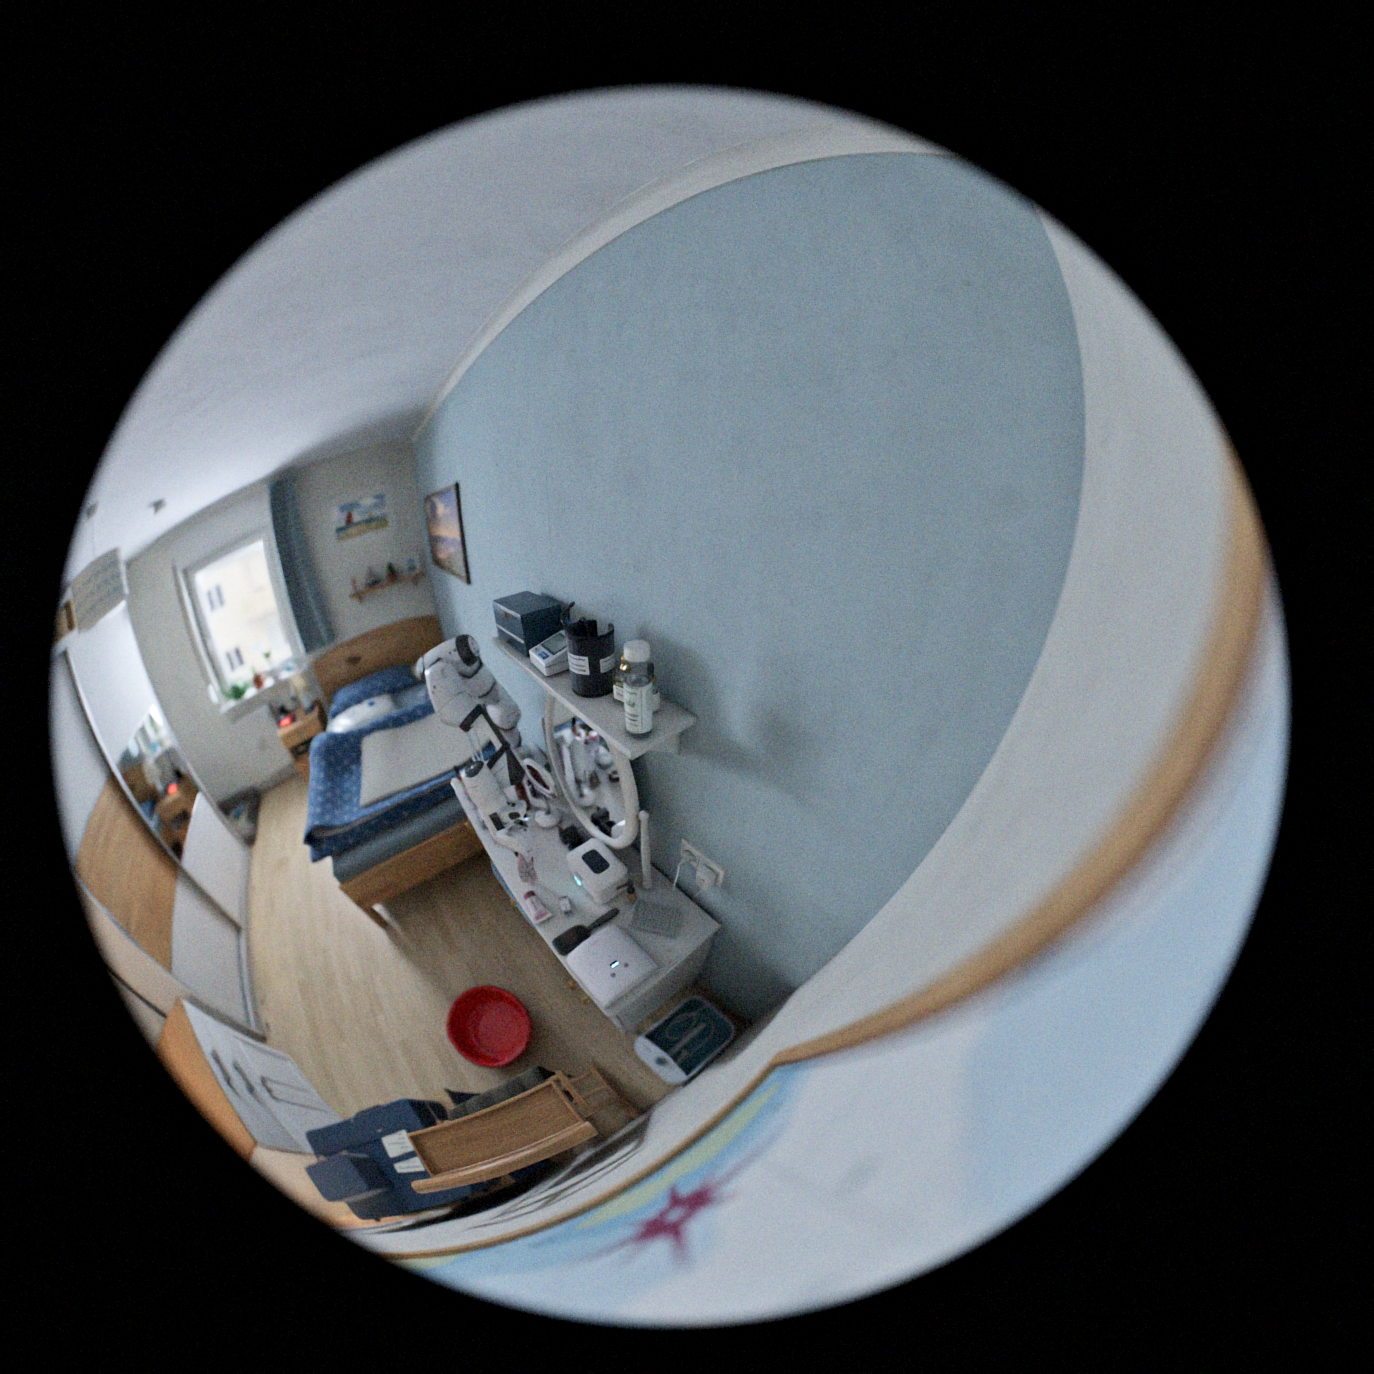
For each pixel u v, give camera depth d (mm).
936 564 317
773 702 571
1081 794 98
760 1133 126
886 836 488
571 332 523
